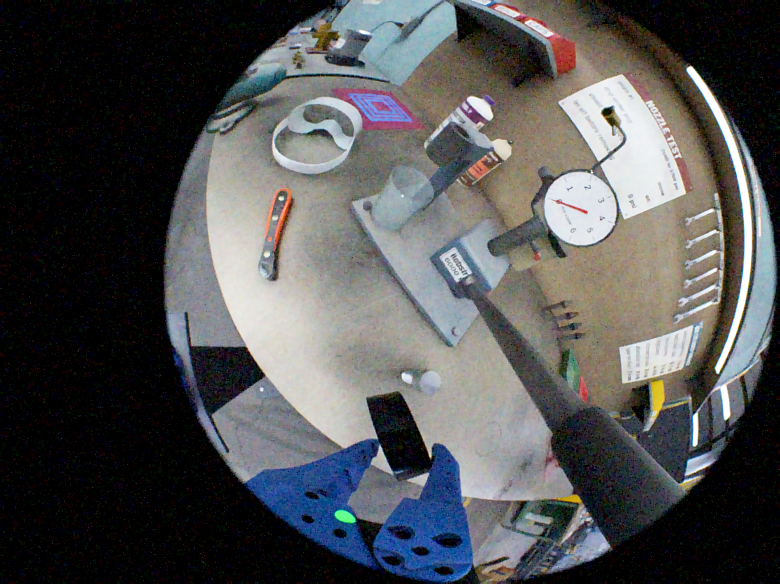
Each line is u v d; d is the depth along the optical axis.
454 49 0.289
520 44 0.193
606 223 0.184
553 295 0.669
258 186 0.120
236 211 0.092
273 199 0.143
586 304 0.613
